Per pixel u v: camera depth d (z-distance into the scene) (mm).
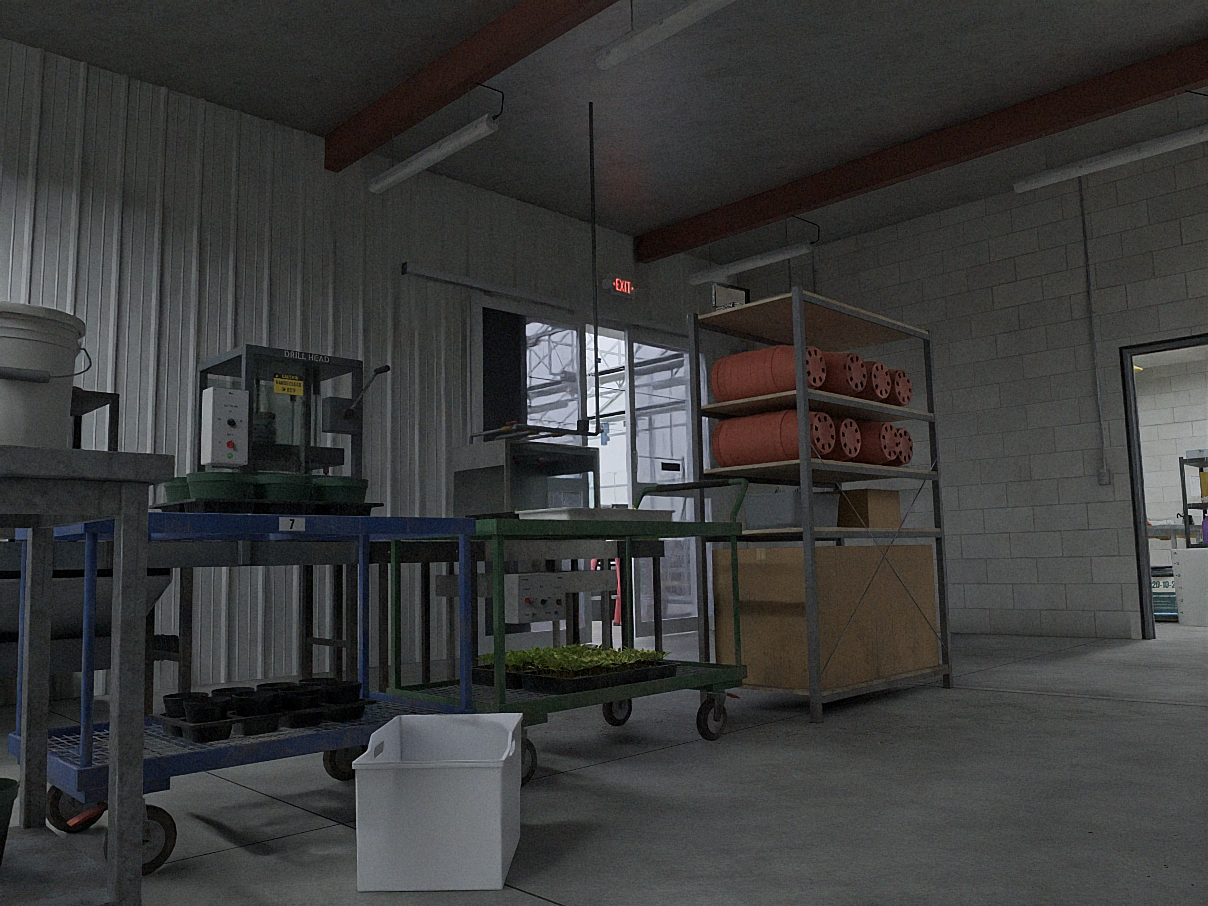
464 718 2389
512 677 3204
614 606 10458
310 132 6279
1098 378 7010
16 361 1526
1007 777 2792
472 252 7195
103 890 1343
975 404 7704
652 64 5523
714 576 4317
